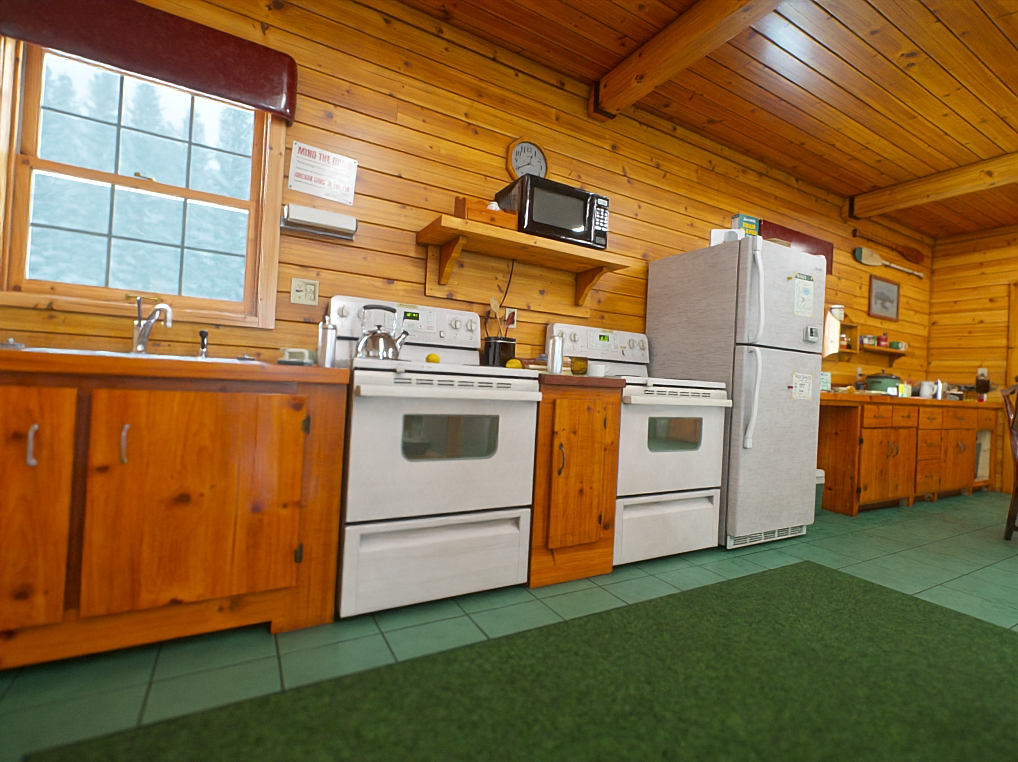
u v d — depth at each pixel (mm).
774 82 2840
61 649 1304
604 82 2852
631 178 3184
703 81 2866
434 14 2449
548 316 2872
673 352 2986
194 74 1900
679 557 2478
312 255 2218
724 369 2666
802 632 1749
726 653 1582
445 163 2533
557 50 2667
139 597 1370
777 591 2100
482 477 1889
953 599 2130
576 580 2116
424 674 1385
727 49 2588
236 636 1537
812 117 3178
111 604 1339
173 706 1210
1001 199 4282
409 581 1754
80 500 1318
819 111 3106
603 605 1890
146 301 1997
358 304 2223
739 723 1251
